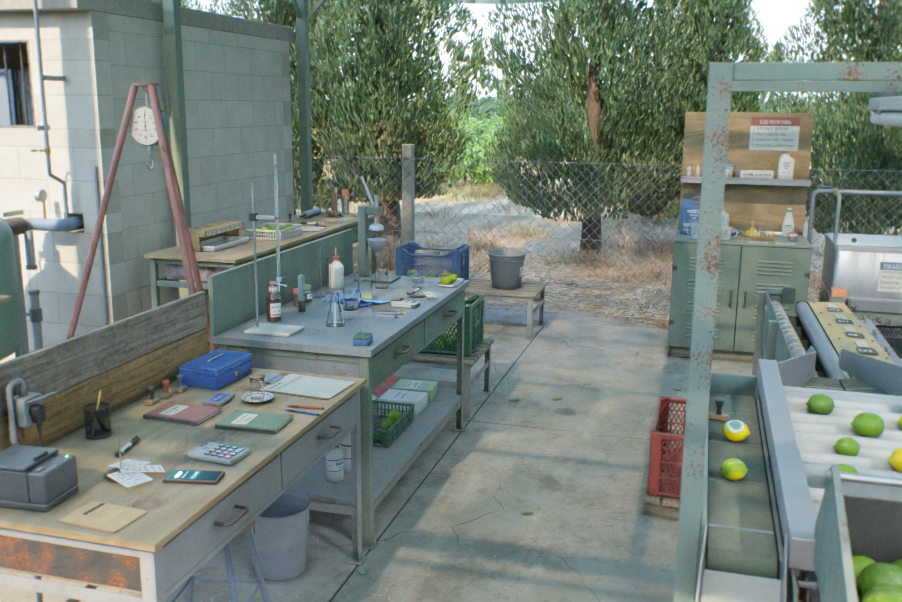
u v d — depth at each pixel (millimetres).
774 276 6242
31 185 5578
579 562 3595
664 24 9293
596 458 4659
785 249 6186
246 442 2802
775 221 6709
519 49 10062
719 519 1907
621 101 10206
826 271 6488
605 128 10092
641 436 4976
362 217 4817
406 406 4602
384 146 10172
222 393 3226
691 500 1727
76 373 2865
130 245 5733
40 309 5503
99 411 2799
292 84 10601
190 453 2670
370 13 9751
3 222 5009
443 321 4535
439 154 11063
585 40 9412
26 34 5373
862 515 1538
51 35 5328
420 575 3484
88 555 2256
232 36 6769
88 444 2773
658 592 3379
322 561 3584
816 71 1523
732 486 2074
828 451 2270
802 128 6531
